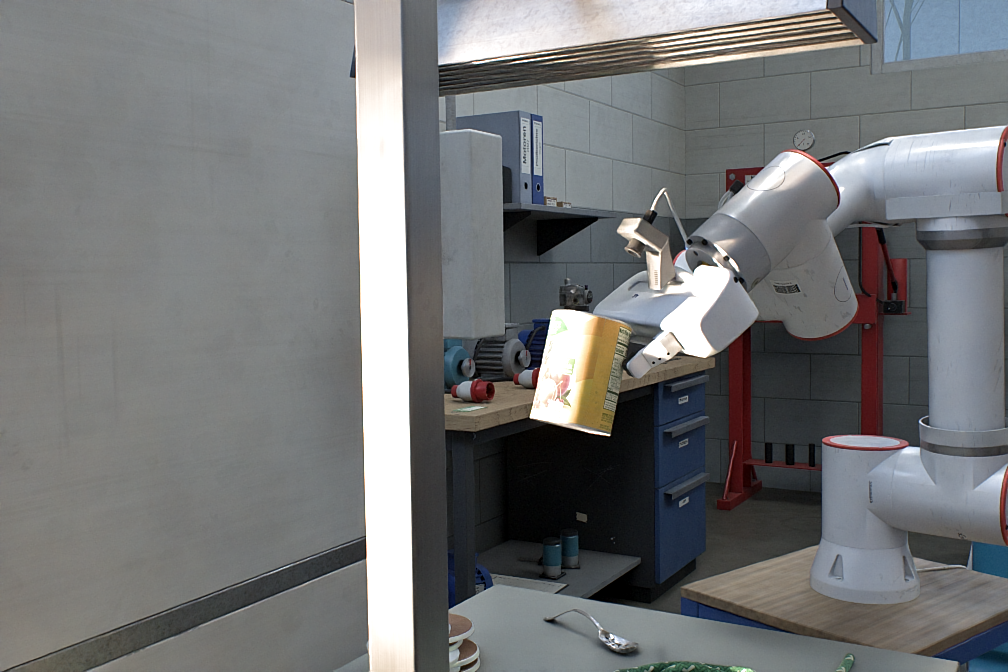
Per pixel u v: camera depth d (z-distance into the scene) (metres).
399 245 0.636
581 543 3.755
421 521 0.649
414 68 0.635
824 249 0.987
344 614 1.301
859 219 1.349
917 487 1.326
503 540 3.987
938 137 1.279
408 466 0.641
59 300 0.936
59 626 0.941
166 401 1.046
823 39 0.871
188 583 1.075
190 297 1.071
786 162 0.974
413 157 0.636
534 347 3.551
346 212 1.292
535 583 3.335
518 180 3.461
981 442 1.272
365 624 1.339
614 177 4.853
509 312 4.001
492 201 1.370
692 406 3.872
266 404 1.172
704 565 4.100
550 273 4.297
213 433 1.102
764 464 5.145
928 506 1.316
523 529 3.880
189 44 1.065
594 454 3.707
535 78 1.000
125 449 1.002
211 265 1.096
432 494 0.660
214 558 1.106
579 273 4.539
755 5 0.770
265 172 1.165
